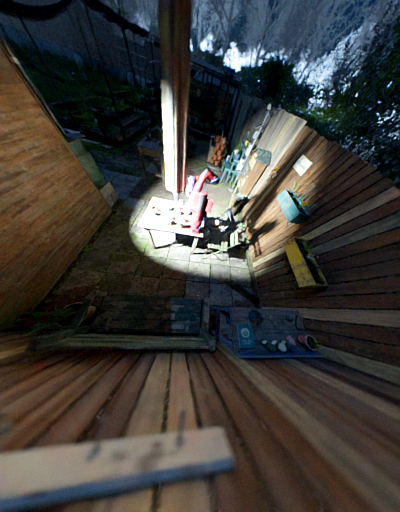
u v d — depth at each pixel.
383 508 0.233
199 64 4.626
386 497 0.247
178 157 0.975
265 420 0.403
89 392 0.474
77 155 1.613
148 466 0.257
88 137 3.701
